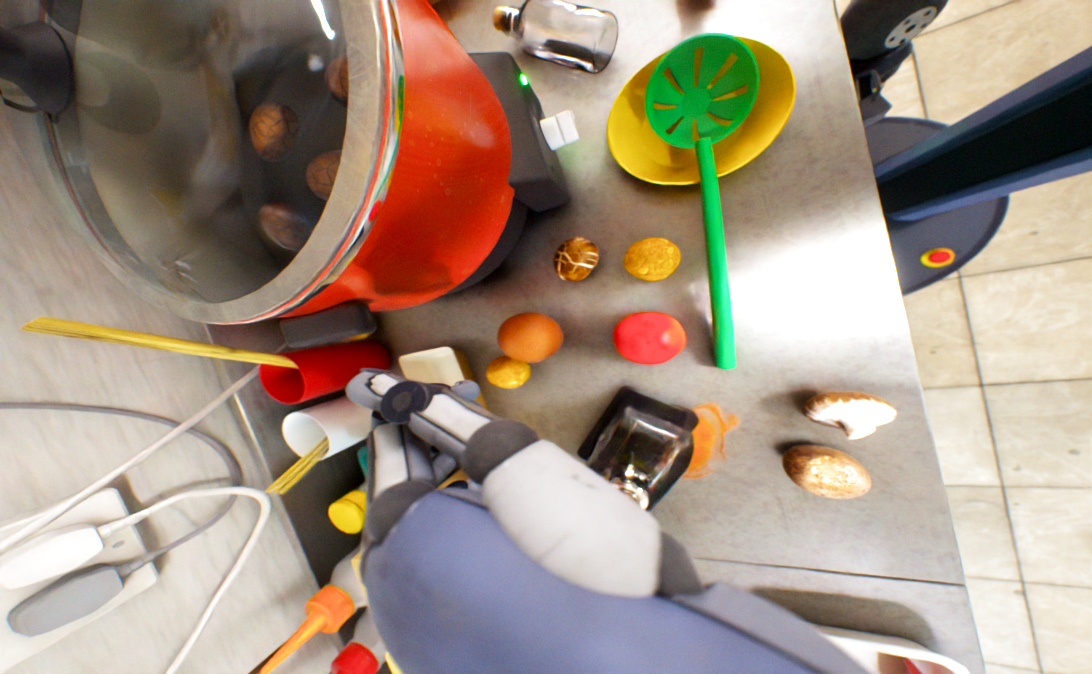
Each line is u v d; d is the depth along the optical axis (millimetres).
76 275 266
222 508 280
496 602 52
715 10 218
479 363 341
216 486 308
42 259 253
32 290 246
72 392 249
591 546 57
